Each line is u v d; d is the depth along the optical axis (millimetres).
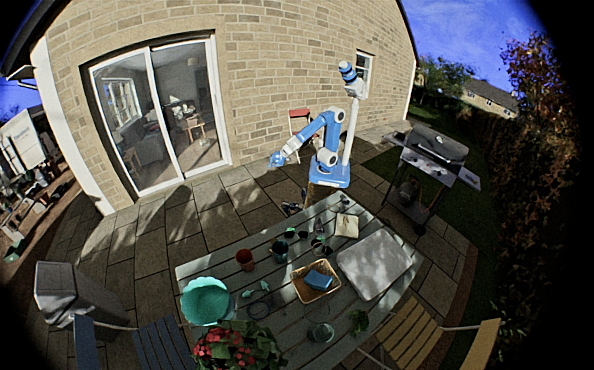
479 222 1367
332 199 1017
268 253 727
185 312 398
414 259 617
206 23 1339
